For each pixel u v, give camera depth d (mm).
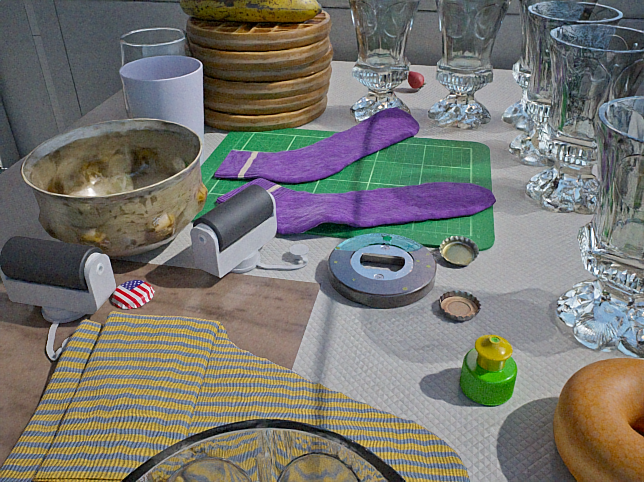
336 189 587
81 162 531
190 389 362
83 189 537
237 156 639
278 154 641
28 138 1211
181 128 524
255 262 483
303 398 362
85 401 354
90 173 544
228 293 455
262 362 388
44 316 429
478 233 518
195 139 507
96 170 546
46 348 404
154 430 337
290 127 717
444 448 333
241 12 676
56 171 510
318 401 361
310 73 709
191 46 695
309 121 733
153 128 536
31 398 370
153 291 455
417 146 668
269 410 351
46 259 403
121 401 350
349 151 645
